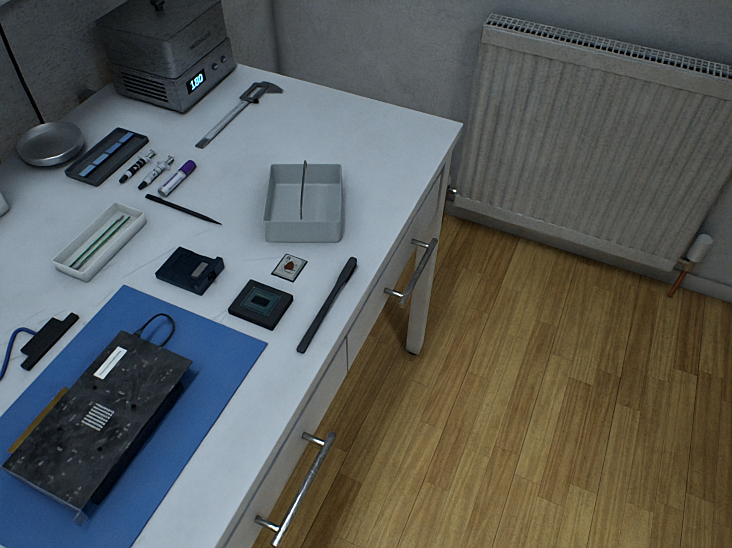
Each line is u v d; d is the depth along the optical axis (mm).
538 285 1851
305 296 843
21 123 1111
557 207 1734
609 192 1619
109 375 713
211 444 696
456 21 1566
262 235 921
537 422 1546
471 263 1908
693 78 1320
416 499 1411
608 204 1651
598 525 1375
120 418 676
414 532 1361
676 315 1780
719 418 1558
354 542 1345
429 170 1029
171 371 718
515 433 1525
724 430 1536
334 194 982
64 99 1184
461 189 1833
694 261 1678
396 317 1763
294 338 796
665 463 1476
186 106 1121
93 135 1083
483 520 1380
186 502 651
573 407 1575
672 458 1484
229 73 1226
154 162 1034
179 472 671
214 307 828
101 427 668
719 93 1319
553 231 1794
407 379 1625
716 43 1341
